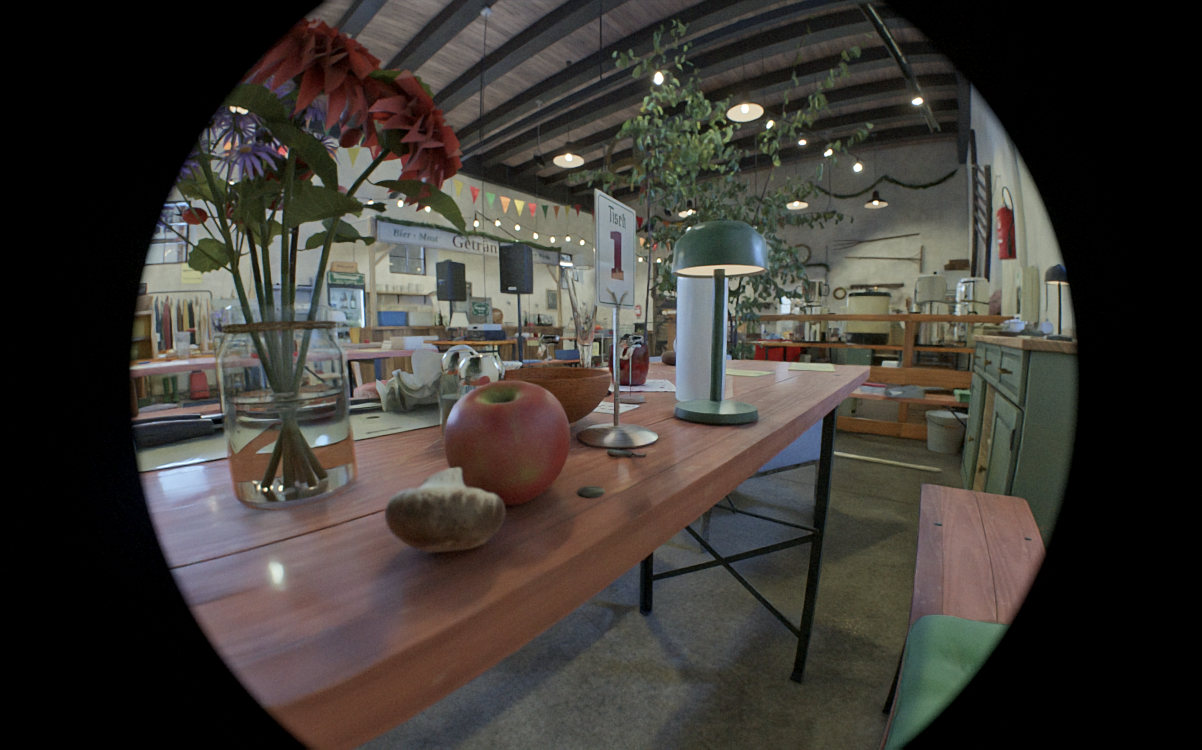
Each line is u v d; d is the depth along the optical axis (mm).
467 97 5708
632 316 11908
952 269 5478
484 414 203
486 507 163
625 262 359
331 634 119
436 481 173
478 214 8629
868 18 2629
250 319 205
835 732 762
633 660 1030
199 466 267
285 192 198
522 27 4494
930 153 6959
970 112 4745
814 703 853
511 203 9257
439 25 4104
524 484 206
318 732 93
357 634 120
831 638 1067
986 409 1623
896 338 3567
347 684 102
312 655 108
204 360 1581
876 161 7612
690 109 3248
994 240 4120
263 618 121
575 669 999
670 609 1239
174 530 168
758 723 816
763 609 1219
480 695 905
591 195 11077
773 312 9352
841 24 3912
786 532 1710
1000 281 4132
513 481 202
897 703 344
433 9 4024
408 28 4304
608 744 782
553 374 463
